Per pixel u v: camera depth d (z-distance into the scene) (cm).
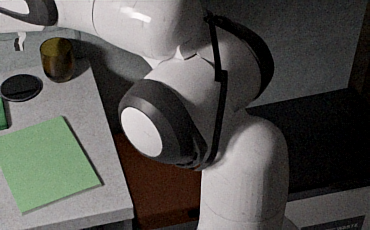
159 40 80.0
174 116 78.2
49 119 153.3
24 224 132.7
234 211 85.6
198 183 169.2
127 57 171.2
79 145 146.6
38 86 160.6
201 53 82.3
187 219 168.3
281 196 85.5
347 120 178.7
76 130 150.0
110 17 82.4
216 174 84.1
